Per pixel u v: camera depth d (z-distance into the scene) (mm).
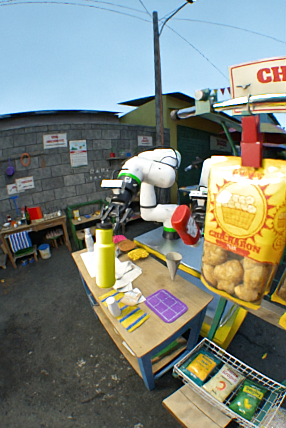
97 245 520
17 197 2018
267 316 331
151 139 3492
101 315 1135
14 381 522
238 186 182
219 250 223
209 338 580
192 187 3093
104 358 918
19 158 1974
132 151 3277
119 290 747
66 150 2447
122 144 3092
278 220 151
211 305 1076
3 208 1964
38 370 691
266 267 194
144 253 1016
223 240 209
